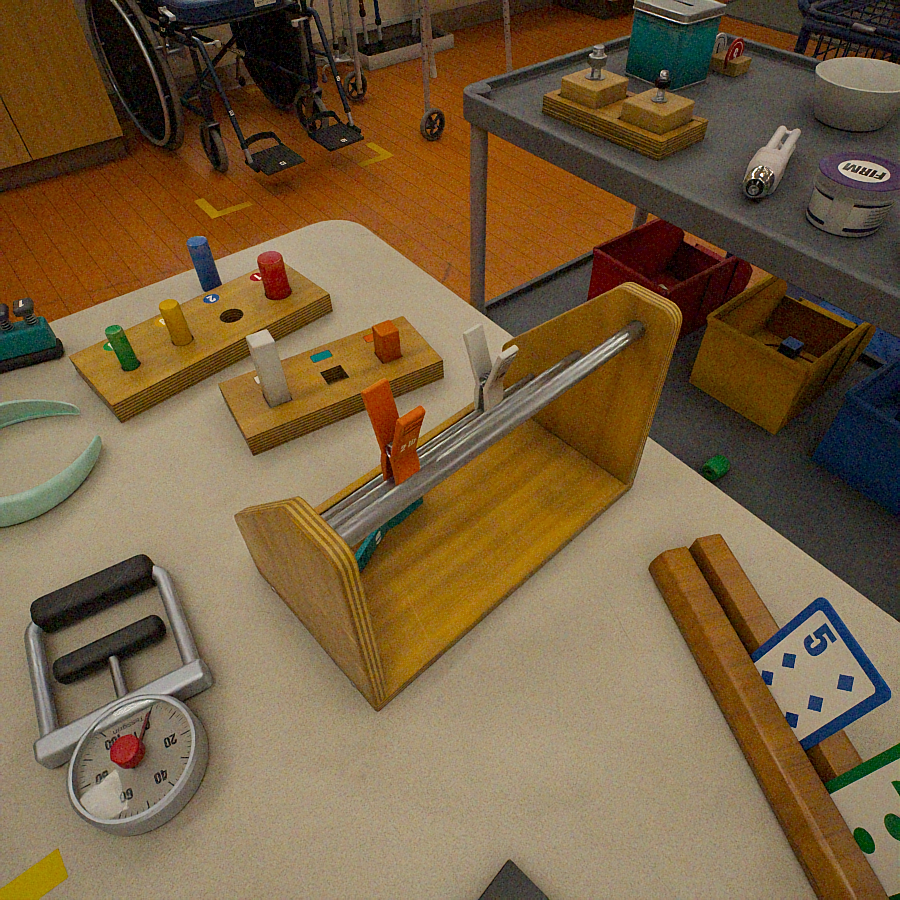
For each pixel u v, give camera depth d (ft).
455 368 2.184
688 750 1.368
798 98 2.750
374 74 10.828
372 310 2.406
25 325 2.152
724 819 1.282
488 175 8.375
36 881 1.230
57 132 8.096
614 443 1.733
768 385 2.959
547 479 1.810
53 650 1.539
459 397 2.091
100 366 2.099
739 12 12.714
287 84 9.424
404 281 2.527
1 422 2.015
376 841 1.266
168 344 2.168
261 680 1.483
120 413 2.011
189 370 2.104
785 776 1.268
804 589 1.615
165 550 1.720
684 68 2.764
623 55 3.131
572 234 7.390
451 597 1.571
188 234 7.520
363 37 11.345
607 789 1.321
